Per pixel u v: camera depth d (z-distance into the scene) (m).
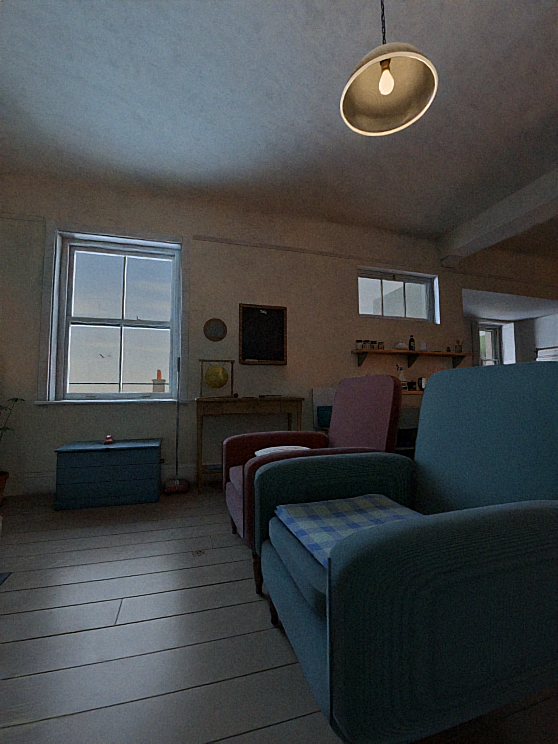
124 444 2.545
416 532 0.605
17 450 2.630
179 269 3.209
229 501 1.763
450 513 0.675
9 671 0.942
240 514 1.466
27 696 0.863
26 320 2.705
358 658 0.537
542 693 0.865
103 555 1.662
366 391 1.806
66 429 2.742
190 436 3.028
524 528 0.657
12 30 1.599
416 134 2.335
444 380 1.315
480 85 1.933
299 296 3.426
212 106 2.101
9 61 1.760
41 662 0.980
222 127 2.276
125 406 2.886
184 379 3.026
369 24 1.607
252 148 2.482
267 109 2.128
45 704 0.841
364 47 1.723
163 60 1.789
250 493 1.306
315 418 3.242
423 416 1.389
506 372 1.063
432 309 4.034
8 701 0.845
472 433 1.104
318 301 3.485
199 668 0.973
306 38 1.678
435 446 1.257
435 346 3.890
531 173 2.736
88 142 2.392
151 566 1.562
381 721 0.535
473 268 4.141
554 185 2.674
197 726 0.794
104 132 2.301
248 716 0.822
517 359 5.947
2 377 2.631
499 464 0.989
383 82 1.269
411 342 3.628
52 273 2.766
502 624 0.608
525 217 2.994
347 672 0.539
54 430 2.716
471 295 4.364
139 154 2.530
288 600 0.847
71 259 2.994
